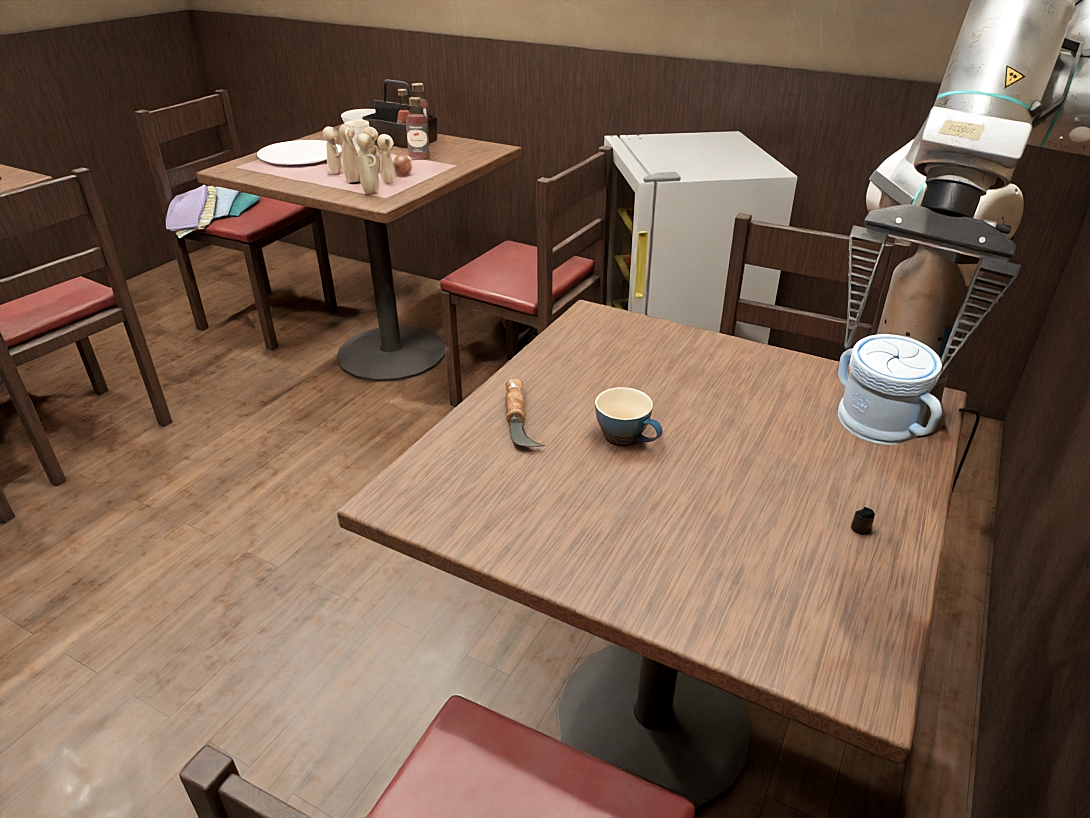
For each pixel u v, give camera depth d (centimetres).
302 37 325.3
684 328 160.9
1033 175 226.0
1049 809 109.9
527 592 100.9
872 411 83.5
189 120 285.6
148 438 253.3
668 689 157.9
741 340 156.8
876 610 98.3
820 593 100.6
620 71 268.5
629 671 176.9
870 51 231.5
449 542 107.9
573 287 249.8
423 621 191.2
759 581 102.3
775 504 115.1
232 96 360.7
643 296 227.3
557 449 126.0
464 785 107.1
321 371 289.0
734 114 257.5
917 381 79.8
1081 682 112.3
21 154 300.8
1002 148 76.2
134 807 152.1
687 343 155.6
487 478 119.6
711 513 113.3
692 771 157.3
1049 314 236.9
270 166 250.7
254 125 363.2
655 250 219.9
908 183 116.3
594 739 163.1
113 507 225.2
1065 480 156.6
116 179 337.2
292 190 231.6
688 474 120.8
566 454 124.9
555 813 103.9
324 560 208.2
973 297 82.5
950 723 168.9
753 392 140.7
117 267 228.4
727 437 129.1
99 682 175.9
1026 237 234.7
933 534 110.0
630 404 130.0
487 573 103.3
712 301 232.0
